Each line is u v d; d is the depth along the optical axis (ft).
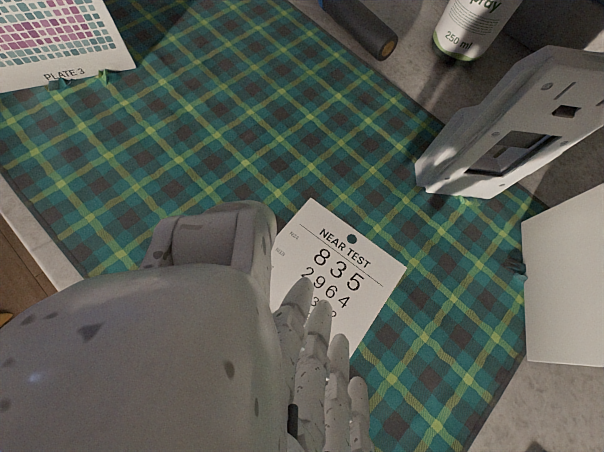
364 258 0.753
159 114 0.856
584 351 0.579
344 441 0.337
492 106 0.565
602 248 0.598
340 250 0.754
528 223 0.815
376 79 1.001
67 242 0.698
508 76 0.519
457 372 0.680
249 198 0.788
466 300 0.746
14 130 0.792
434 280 0.757
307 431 0.265
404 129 0.932
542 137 0.639
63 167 0.766
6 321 3.100
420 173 0.831
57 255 0.687
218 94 0.907
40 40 0.753
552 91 0.502
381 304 0.714
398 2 1.175
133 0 1.021
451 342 0.703
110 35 0.803
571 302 0.632
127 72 0.903
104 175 0.770
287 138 0.873
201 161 0.815
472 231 0.821
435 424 0.636
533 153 0.664
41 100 0.834
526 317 0.737
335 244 0.759
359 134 0.906
